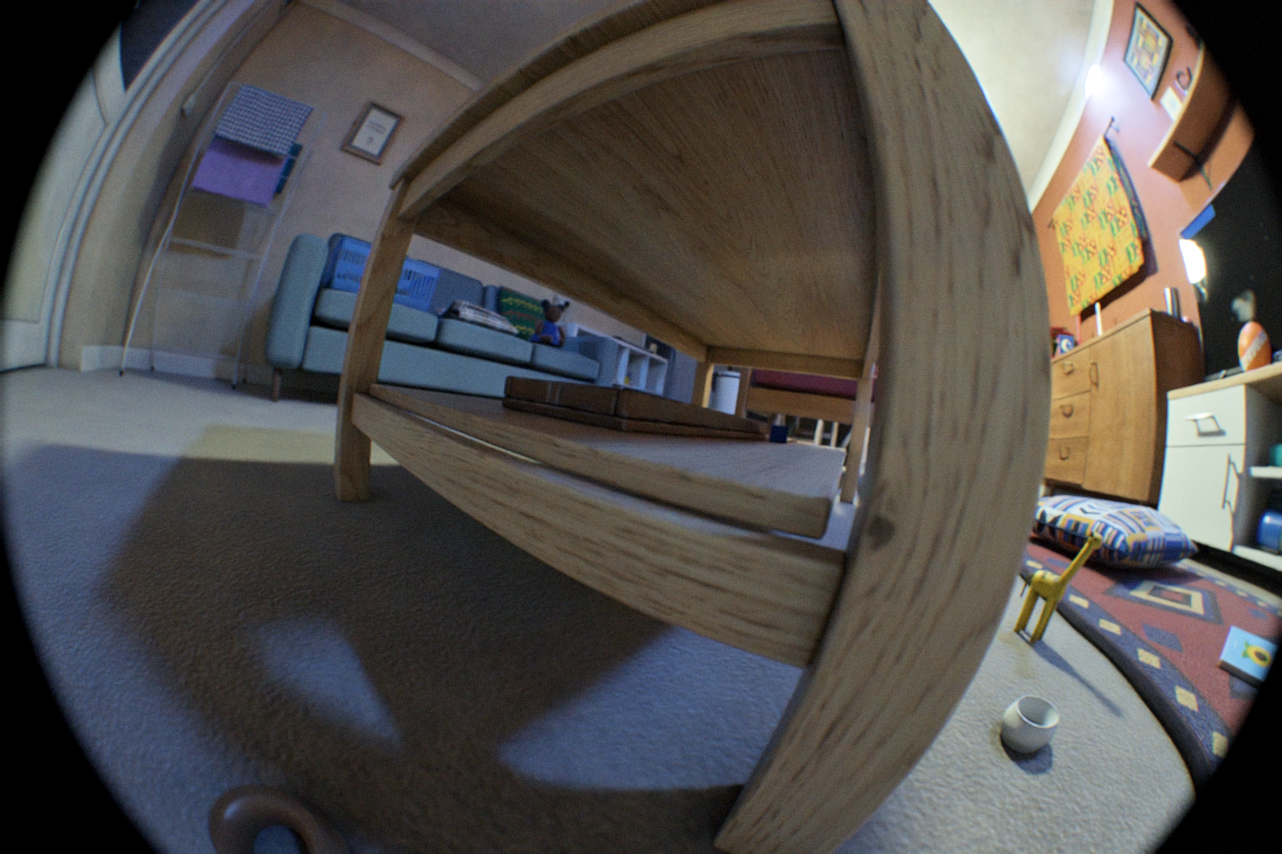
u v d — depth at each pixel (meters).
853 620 0.065
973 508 0.054
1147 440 0.368
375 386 0.318
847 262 0.416
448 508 0.412
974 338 0.056
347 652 0.125
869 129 0.078
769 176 0.286
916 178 0.061
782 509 0.106
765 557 0.090
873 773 0.051
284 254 1.058
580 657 0.198
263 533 0.181
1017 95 0.718
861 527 0.069
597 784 0.099
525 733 0.122
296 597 0.141
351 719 0.084
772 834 0.059
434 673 0.143
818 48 0.097
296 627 0.118
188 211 0.449
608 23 0.133
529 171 0.323
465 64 1.432
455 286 1.856
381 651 0.140
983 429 0.054
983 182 0.051
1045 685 0.106
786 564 0.087
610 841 0.069
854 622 0.065
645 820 0.082
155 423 0.197
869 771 0.052
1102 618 0.134
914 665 0.055
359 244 0.933
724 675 0.196
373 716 0.093
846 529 0.618
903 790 0.078
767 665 0.208
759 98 0.189
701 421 0.381
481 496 0.156
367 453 0.345
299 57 0.557
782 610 0.085
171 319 0.536
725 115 0.216
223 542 0.135
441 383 1.337
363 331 0.321
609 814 0.083
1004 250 0.050
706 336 1.039
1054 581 0.169
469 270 2.146
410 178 0.313
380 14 0.741
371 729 0.085
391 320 1.074
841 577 0.079
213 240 0.653
